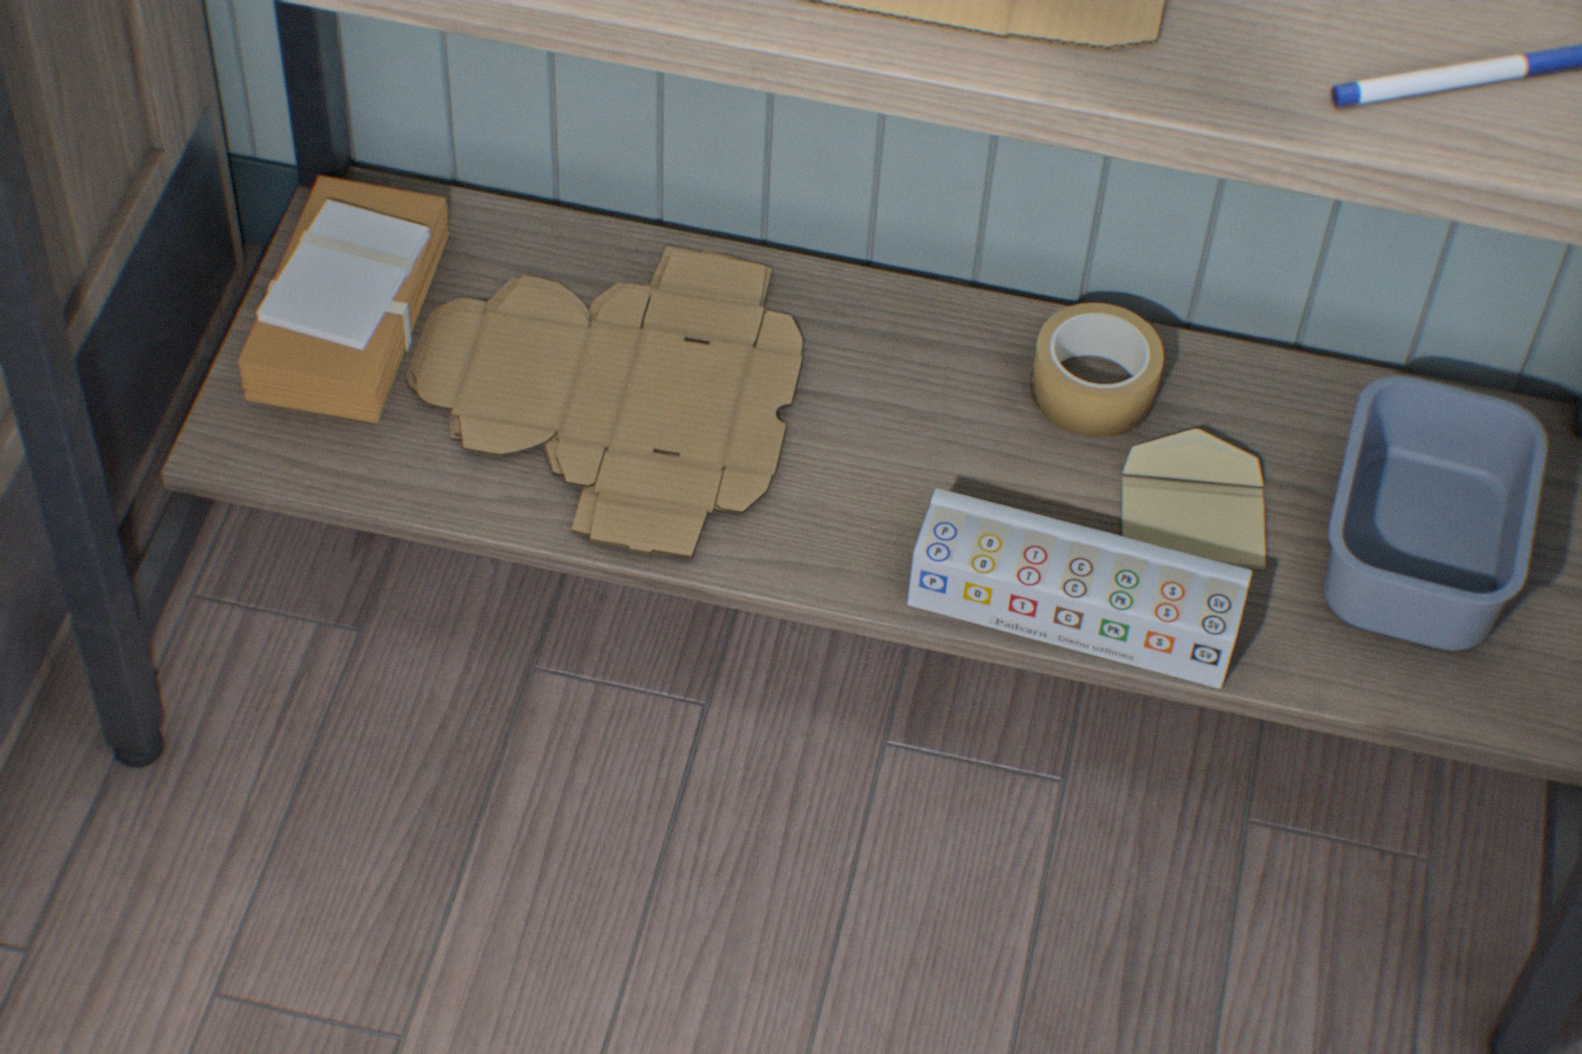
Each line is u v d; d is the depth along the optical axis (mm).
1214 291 2310
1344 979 2106
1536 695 2083
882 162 2282
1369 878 2163
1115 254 2303
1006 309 2310
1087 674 2091
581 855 2146
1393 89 1394
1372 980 2106
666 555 2133
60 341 1813
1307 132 1383
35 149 2016
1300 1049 2067
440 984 2071
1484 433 2183
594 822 2166
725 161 2323
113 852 2131
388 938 2094
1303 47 1423
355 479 2167
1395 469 2213
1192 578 2053
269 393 2205
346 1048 2035
